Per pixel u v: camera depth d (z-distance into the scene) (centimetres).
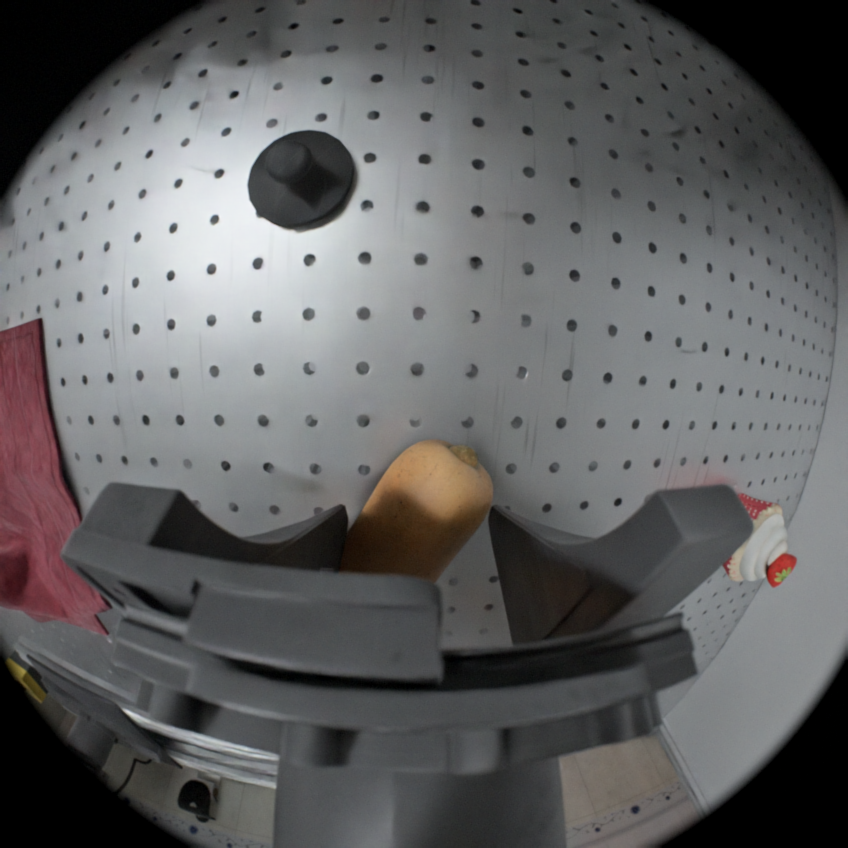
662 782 62.7
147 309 13.9
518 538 11.4
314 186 12.5
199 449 16.4
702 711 28.3
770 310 16.5
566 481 18.6
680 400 17.8
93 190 11.1
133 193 11.8
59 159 9.5
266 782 26.4
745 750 17.8
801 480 22.0
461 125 12.7
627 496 19.4
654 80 11.4
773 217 14.3
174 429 15.9
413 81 11.7
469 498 13.5
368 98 11.9
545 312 15.8
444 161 13.3
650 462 18.9
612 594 5.7
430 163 13.3
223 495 17.3
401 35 10.5
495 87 12.0
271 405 16.1
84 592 17.1
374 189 13.5
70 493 15.9
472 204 14.0
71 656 22.4
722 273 15.6
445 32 10.6
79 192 10.8
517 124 12.8
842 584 14.8
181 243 13.2
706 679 30.2
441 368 16.2
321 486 17.5
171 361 14.9
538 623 9.2
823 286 16.1
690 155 13.2
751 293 16.0
